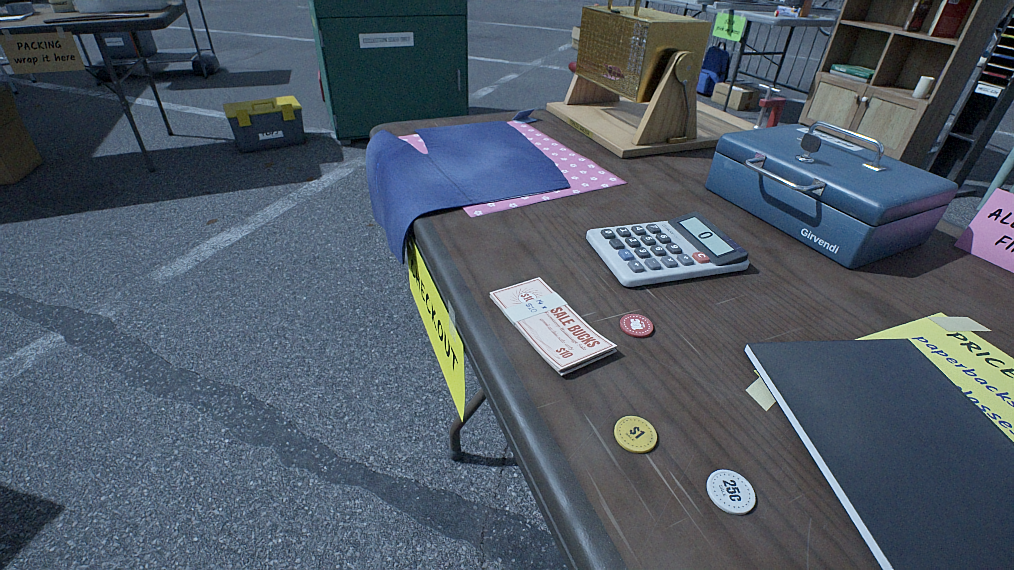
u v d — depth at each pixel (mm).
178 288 1653
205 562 931
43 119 3110
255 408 1249
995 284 541
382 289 1695
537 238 584
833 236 559
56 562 909
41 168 2452
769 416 373
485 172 723
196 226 2005
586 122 920
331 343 1462
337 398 1289
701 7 3563
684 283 518
